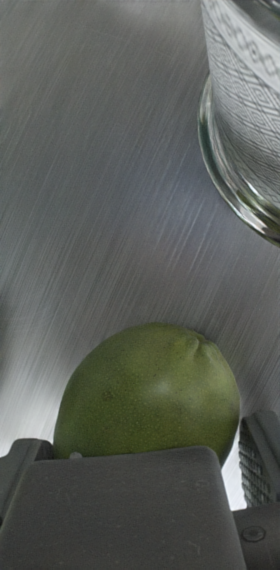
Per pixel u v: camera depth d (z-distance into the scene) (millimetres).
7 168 185
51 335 180
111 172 174
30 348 183
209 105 160
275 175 110
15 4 185
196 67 165
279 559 66
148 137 170
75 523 53
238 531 75
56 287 180
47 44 181
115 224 174
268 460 108
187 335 131
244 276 162
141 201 171
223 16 63
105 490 60
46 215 180
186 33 166
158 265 170
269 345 160
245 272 162
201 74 165
